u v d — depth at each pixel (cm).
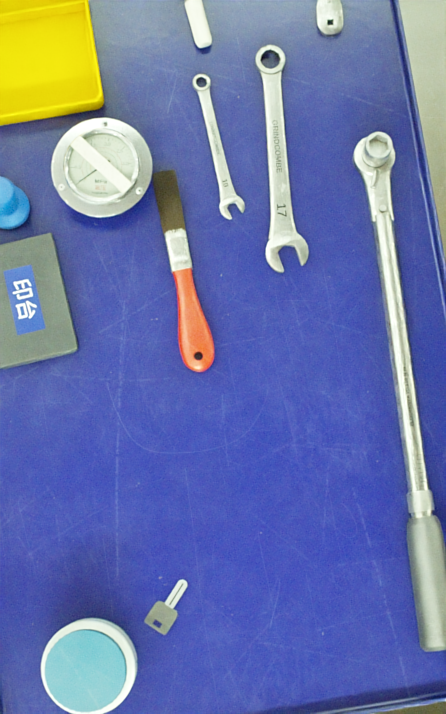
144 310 134.0
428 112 224.7
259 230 135.1
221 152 135.6
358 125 136.6
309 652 130.1
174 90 136.8
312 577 131.0
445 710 212.7
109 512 131.5
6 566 130.8
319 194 135.7
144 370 133.3
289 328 134.0
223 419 132.8
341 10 137.3
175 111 136.5
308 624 130.5
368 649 130.2
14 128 136.1
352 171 136.0
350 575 131.1
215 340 133.7
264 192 135.6
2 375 133.0
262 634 130.3
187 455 132.3
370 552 131.4
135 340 133.6
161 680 129.6
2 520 131.3
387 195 134.1
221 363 133.5
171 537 131.3
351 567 131.2
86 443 132.3
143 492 131.8
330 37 137.7
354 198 135.7
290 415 132.9
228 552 131.2
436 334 134.1
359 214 135.5
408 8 226.9
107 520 131.4
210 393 133.1
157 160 135.9
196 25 135.9
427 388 133.4
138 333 133.7
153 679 129.6
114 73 137.0
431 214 134.9
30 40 136.9
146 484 131.9
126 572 130.9
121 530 131.3
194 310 132.7
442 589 128.0
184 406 132.9
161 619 130.1
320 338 133.9
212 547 131.3
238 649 130.1
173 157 136.0
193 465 132.2
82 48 136.8
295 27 137.8
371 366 133.6
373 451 132.6
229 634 130.2
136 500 131.7
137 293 134.2
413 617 130.7
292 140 136.3
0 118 133.6
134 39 137.4
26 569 130.8
